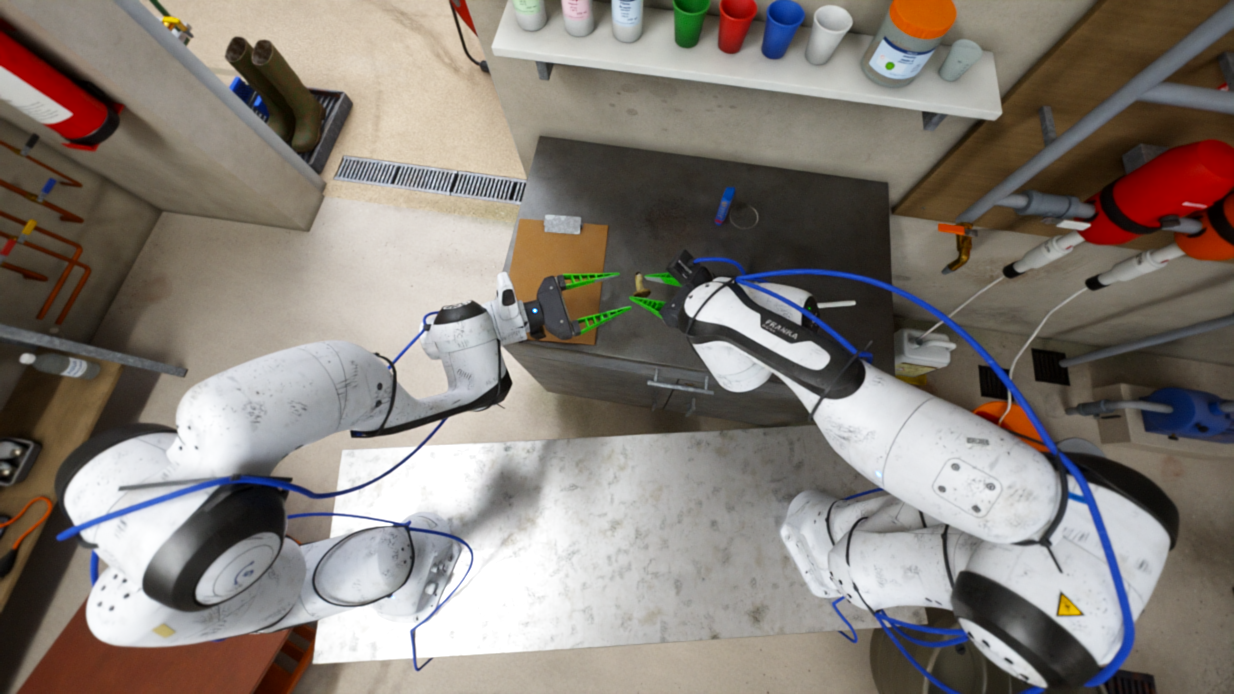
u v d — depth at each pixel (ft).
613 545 3.266
